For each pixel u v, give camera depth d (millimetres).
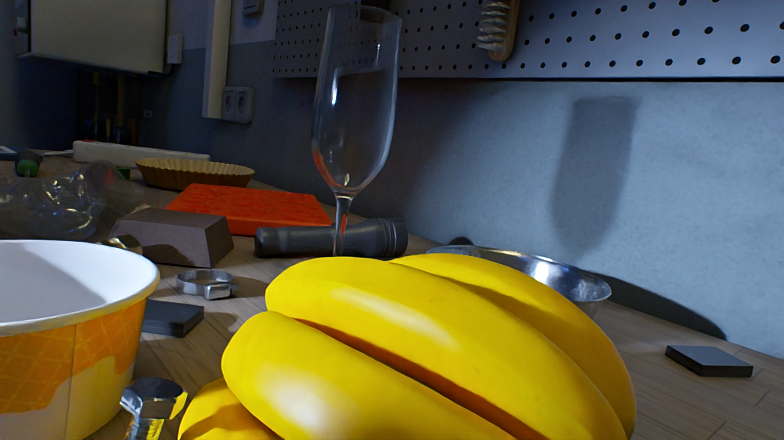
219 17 1154
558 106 543
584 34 495
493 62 579
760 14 389
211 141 1277
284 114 994
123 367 211
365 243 526
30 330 165
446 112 667
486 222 619
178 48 1414
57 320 170
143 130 1729
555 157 547
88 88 2403
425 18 661
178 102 1458
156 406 153
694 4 423
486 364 144
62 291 258
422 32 665
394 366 170
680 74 431
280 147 1008
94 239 476
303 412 134
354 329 174
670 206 460
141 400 152
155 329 295
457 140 653
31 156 786
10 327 161
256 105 1085
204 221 461
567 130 536
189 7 1376
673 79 457
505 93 595
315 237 503
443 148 672
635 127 483
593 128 514
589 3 491
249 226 564
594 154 514
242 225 562
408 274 172
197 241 431
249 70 1107
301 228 504
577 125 527
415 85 711
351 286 177
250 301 369
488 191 616
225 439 160
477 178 629
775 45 382
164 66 1547
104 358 196
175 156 1016
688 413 287
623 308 480
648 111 474
